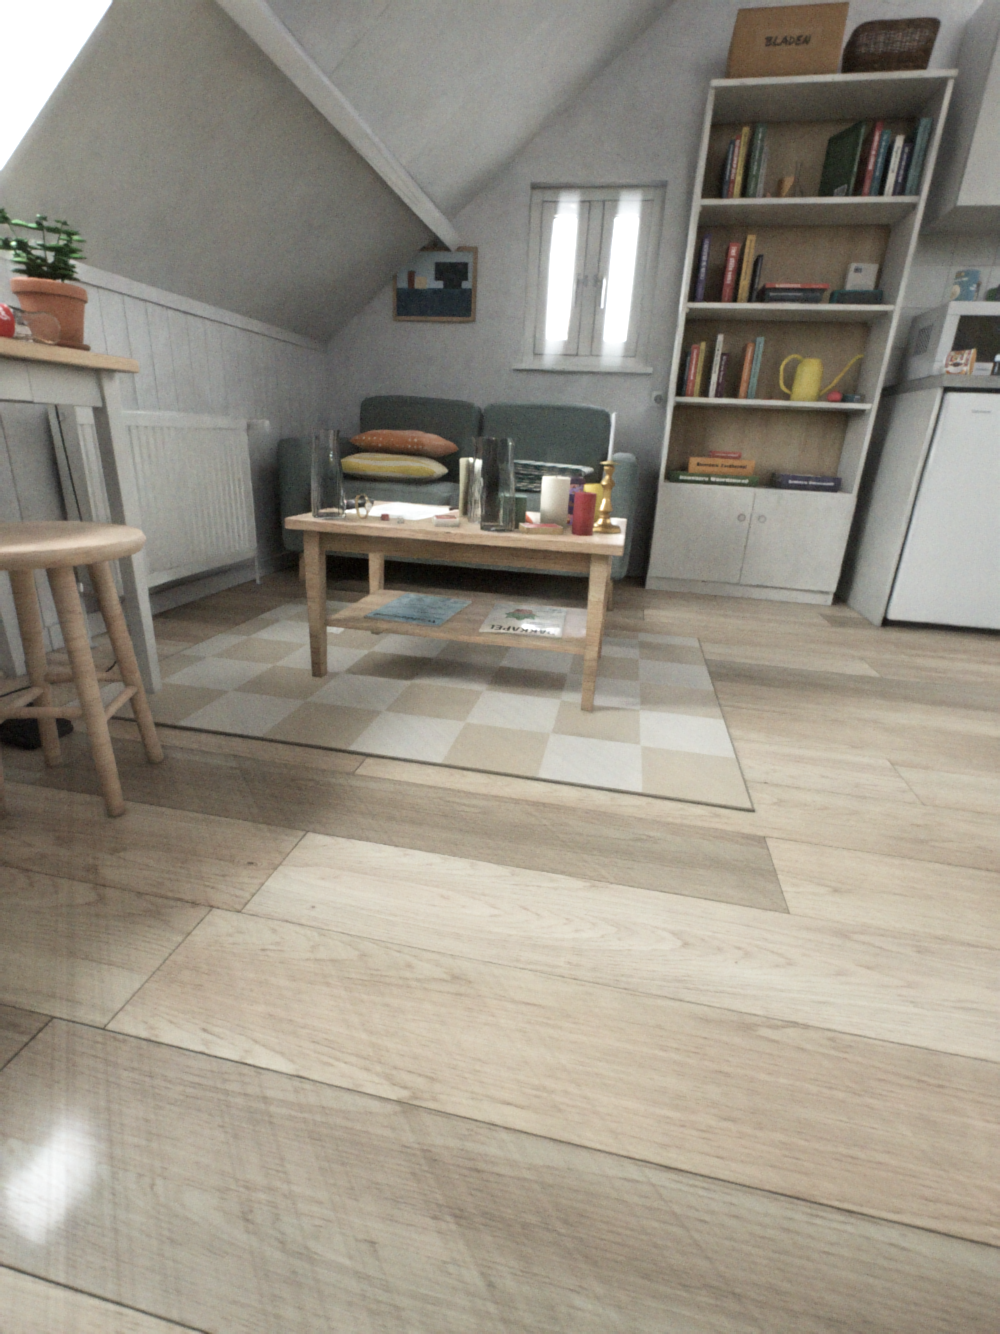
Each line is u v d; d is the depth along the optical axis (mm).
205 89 1494
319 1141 584
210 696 1504
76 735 1301
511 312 2868
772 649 2099
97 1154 565
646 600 2670
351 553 2554
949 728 1552
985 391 2236
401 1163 570
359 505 1733
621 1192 557
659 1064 673
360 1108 615
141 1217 522
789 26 2156
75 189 1507
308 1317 468
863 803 1198
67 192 1501
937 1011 755
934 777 1310
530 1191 554
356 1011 716
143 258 1837
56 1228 512
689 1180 568
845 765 1341
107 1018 693
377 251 2626
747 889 948
